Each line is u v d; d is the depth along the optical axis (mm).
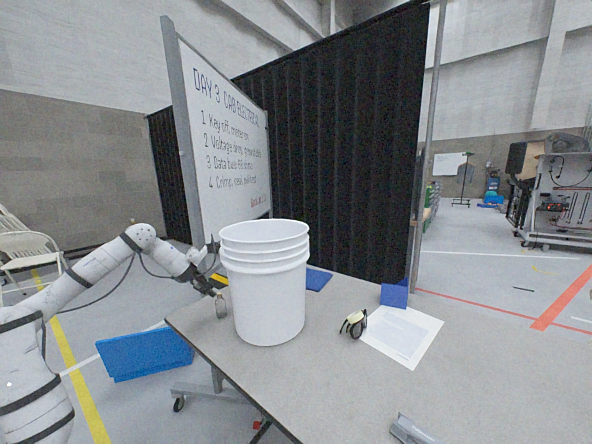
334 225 2204
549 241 3366
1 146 3005
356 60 1767
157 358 1425
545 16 7311
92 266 568
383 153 1774
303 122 2136
